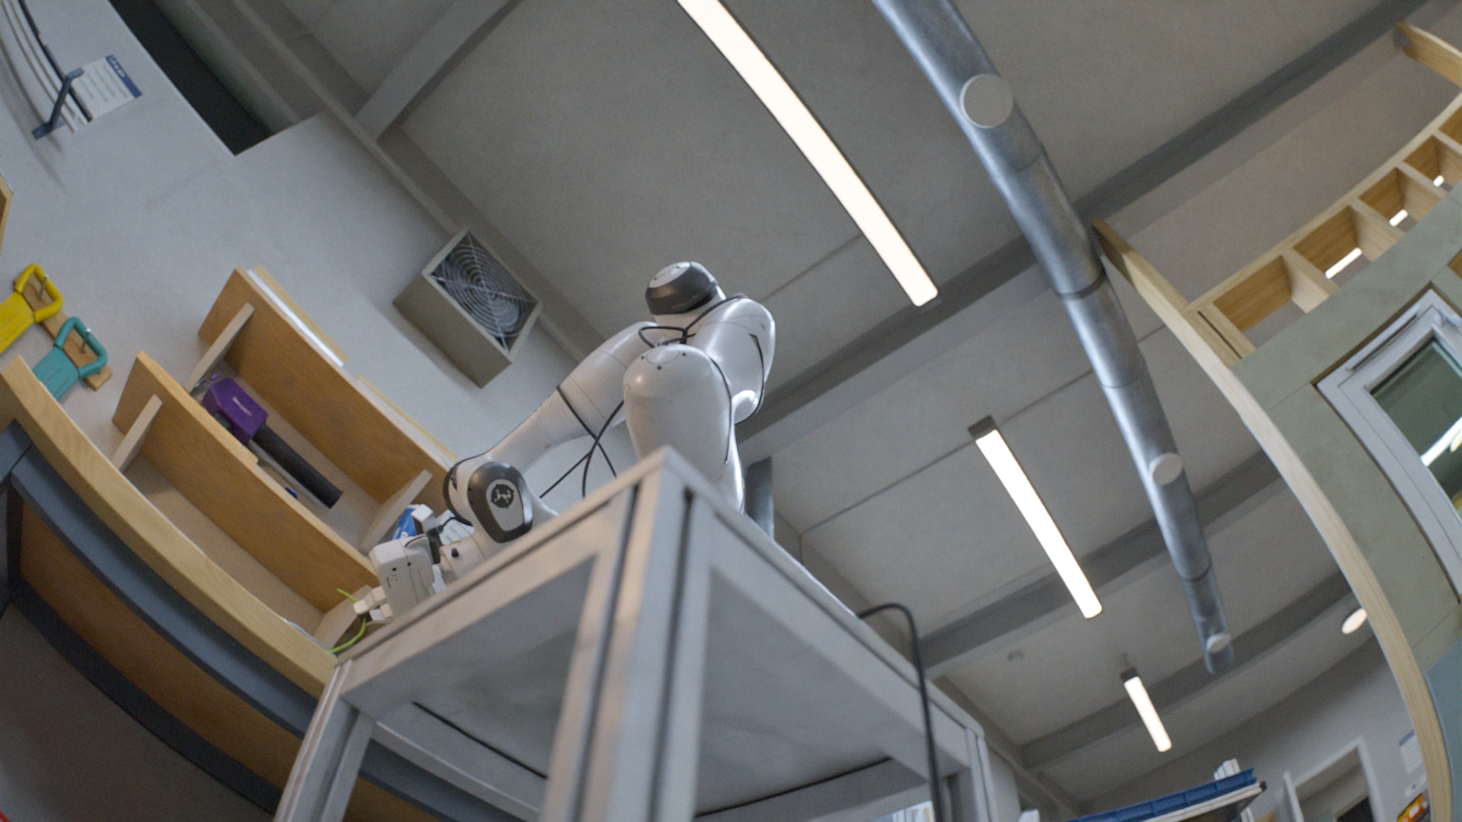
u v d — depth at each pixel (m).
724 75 2.268
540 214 2.584
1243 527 3.374
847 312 2.764
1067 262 2.097
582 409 1.040
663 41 2.206
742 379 0.839
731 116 2.350
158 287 1.249
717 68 2.254
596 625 0.299
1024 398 2.947
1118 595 3.695
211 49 1.838
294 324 1.301
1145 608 3.772
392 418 1.424
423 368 1.923
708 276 1.030
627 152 2.439
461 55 2.222
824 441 3.125
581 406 1.038
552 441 1.094
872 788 0.524
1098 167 2.342
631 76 2.280
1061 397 2.934
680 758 0.251
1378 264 1.202
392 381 1.795
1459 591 0.663
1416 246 1.109
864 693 0.413
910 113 2.303
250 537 1.168
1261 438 1.398
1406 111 1.882
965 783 0.470
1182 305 1.690
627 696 0.251
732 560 0.368
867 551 3.508
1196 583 2.972
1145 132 2.237
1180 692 4.119
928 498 3.292
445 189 2.450
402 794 0.707
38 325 0.921
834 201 2.510
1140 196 2.163
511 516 0.935
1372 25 1.688
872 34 2.153
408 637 0.448
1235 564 3.556
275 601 1.198
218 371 1.253
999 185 2.033
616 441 2.566
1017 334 2.772
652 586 0.299
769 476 2.850
